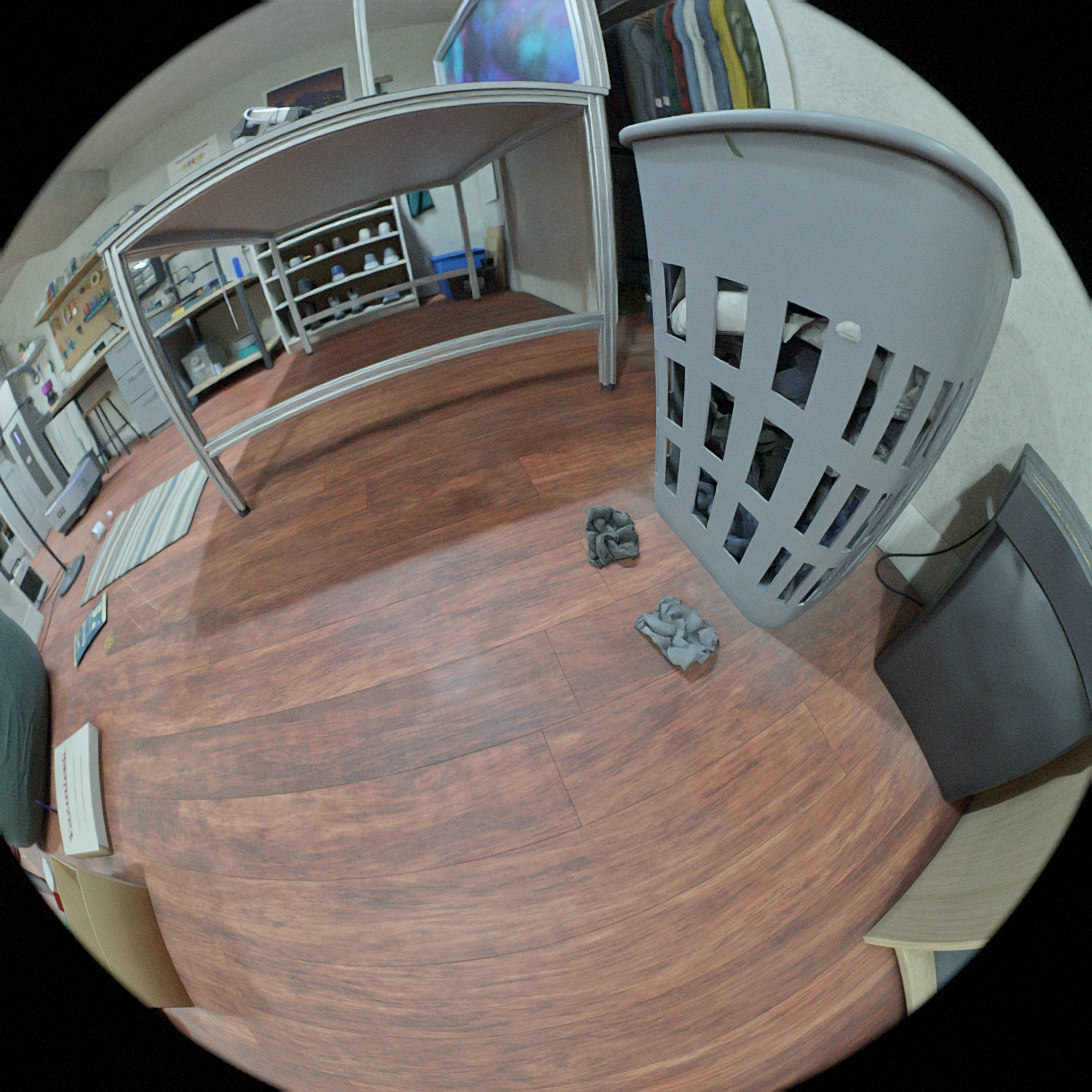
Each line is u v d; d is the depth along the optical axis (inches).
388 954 8.44
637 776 14.04
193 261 50.70
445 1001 6.75
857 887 7.18
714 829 11.73
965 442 10.94
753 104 13.16
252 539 27.30
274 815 12.91
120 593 25.02
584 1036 5.06
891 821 8.79
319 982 6.32
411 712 17.04
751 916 8.31
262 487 32.61
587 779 14.26
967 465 11.23
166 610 22.79
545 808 13.55
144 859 8.05
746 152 5.63
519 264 69.93
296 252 64.87
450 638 19.74
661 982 6.91
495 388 38.97
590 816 13.10
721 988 5.84
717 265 10.11
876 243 4.35
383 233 62.85
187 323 61.98
